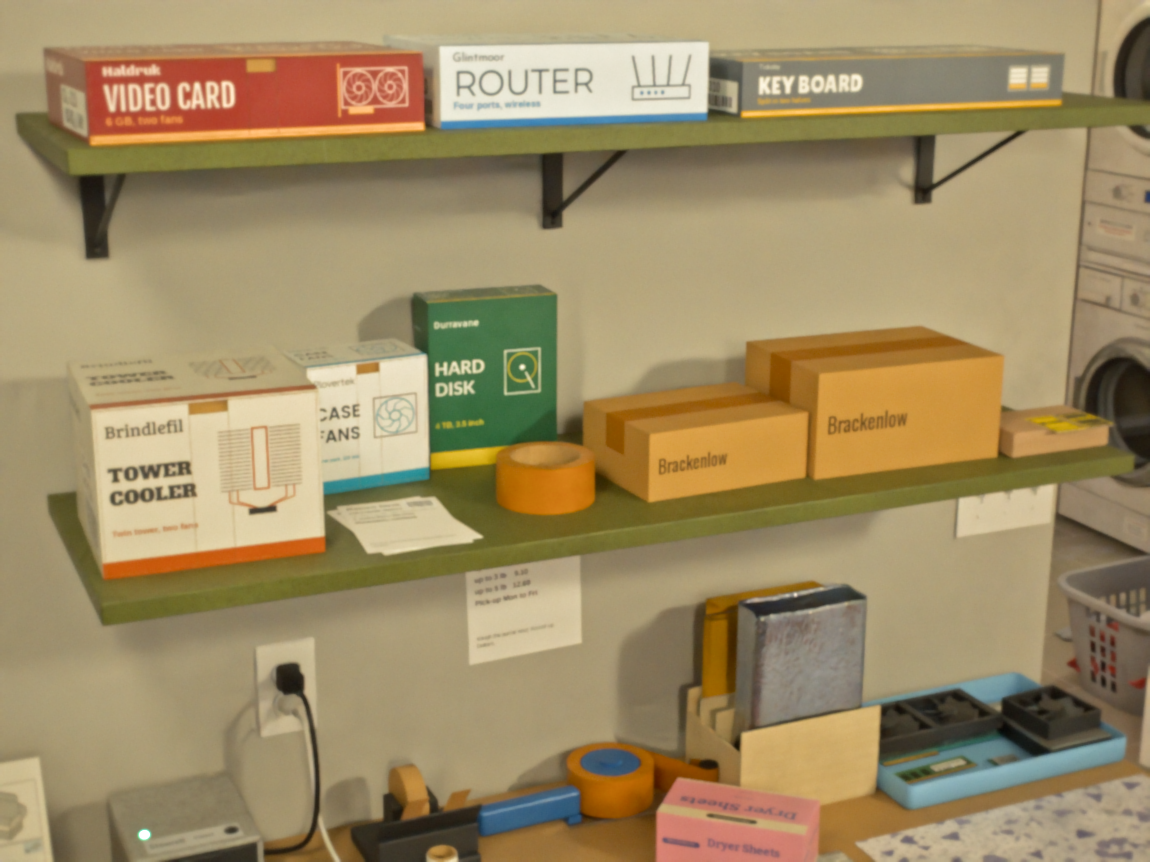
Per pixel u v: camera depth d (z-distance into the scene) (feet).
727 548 7.223
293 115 4.947
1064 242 7.549
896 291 7.246
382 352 6.055
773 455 6.099
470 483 6.105
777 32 6.703
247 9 5.847
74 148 4.641
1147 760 12.592
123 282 5.908
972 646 7.924
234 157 4.806
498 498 5.883
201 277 6.015
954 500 7.662
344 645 6.604
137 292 5.936
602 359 6.751
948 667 7.896
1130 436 17.867
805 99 5.633
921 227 7.216
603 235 6.616
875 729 6.970
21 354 5.828
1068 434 6.509
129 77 4.718
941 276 7.322
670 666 7.256
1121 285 16.948
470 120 5.188
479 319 6.173
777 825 6.274
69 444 5.973
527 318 6.236
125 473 5.107
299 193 6.083
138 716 6.331
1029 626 8.039
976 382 6.325
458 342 6.168
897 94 5.766
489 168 6.354
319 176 6.097
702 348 6.926
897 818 6.854
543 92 5.249
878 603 7.632
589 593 6.999
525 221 6.467
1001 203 7.355
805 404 6.170
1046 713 7.445
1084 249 17.393
